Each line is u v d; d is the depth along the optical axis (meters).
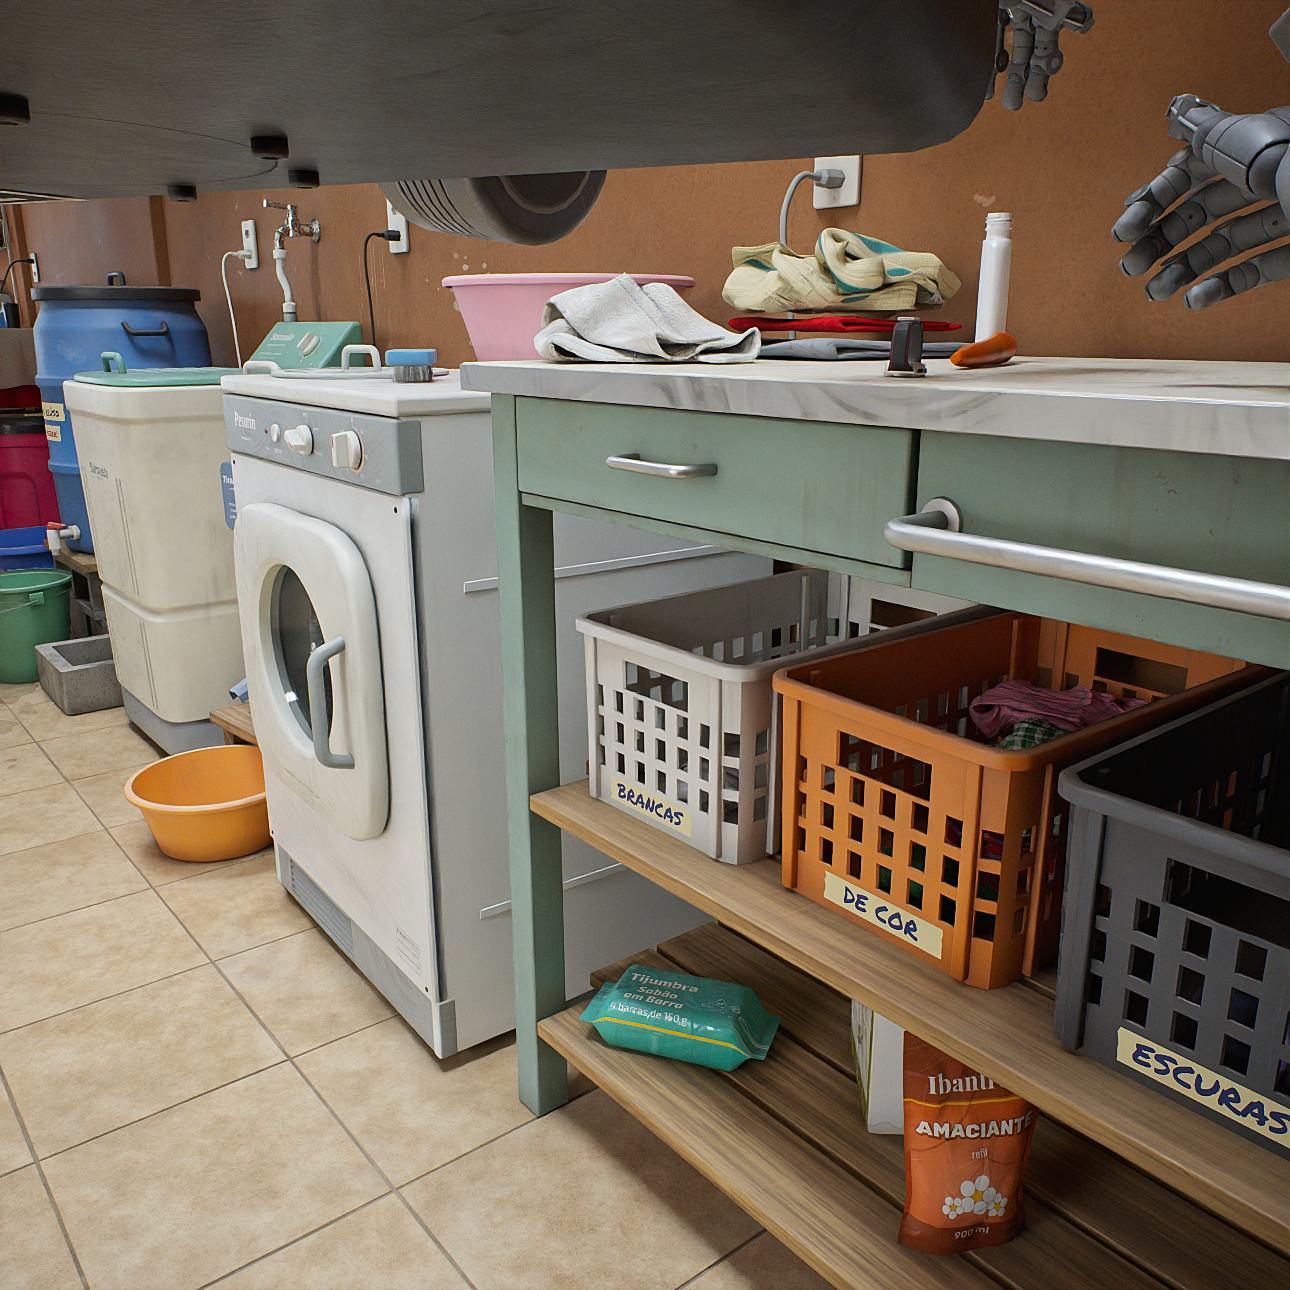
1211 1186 0.678
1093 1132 0.737
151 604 2.284
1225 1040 0.714
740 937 1.513
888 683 1.093
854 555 0.808
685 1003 1.244
